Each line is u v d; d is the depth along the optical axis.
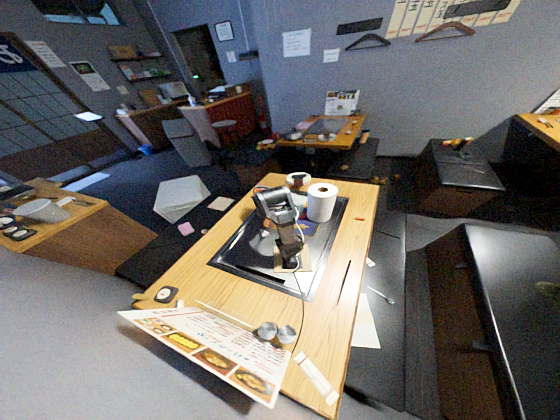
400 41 1.549
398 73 1.727
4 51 2.076
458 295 0.907
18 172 2.501
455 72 1.592
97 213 0.957
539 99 1.555
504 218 1.524
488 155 2.051
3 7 2.024
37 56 2.324
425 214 1.647
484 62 1.487
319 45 1.753
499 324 0.684
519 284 0.781
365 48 1.635
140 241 1.224
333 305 0.571
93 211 0.931
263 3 1.642
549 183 1.724
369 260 0.931
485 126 1.839
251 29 2.690
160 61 3.530
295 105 2.329
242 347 0.404
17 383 0.205
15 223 0.874
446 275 1.045
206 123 2.921
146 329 0.331
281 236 0.523
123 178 2.869
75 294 0.552
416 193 1.832
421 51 1.556
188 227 1.257
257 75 3.206
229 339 0.424
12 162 2.438
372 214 0.861
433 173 1.604
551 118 1.510
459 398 0.715
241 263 0.738
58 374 0.239
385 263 0.917
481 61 1.488
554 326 0.662
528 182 1.842
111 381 0.264
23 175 2.547
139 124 3.220
